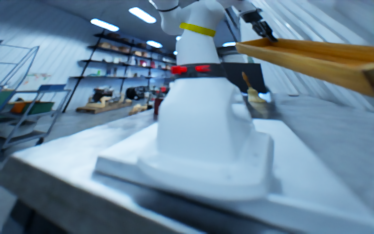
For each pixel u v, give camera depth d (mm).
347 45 263
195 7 354
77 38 5444
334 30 393
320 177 113
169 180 111
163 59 10881
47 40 4511
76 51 5192
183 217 96
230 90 215
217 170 114
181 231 89
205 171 113
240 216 96
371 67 166
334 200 92
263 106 470
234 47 11662
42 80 3974
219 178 105
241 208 97
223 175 109
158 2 382
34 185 146
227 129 139
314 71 218
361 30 310
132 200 111
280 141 179
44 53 4303
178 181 108
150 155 140
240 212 96
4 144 1520
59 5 5046
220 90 197
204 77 226
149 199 111
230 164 118
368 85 160
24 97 3550
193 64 254
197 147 130
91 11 5522
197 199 108
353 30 320
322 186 104
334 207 87
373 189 116
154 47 10641
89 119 3121
